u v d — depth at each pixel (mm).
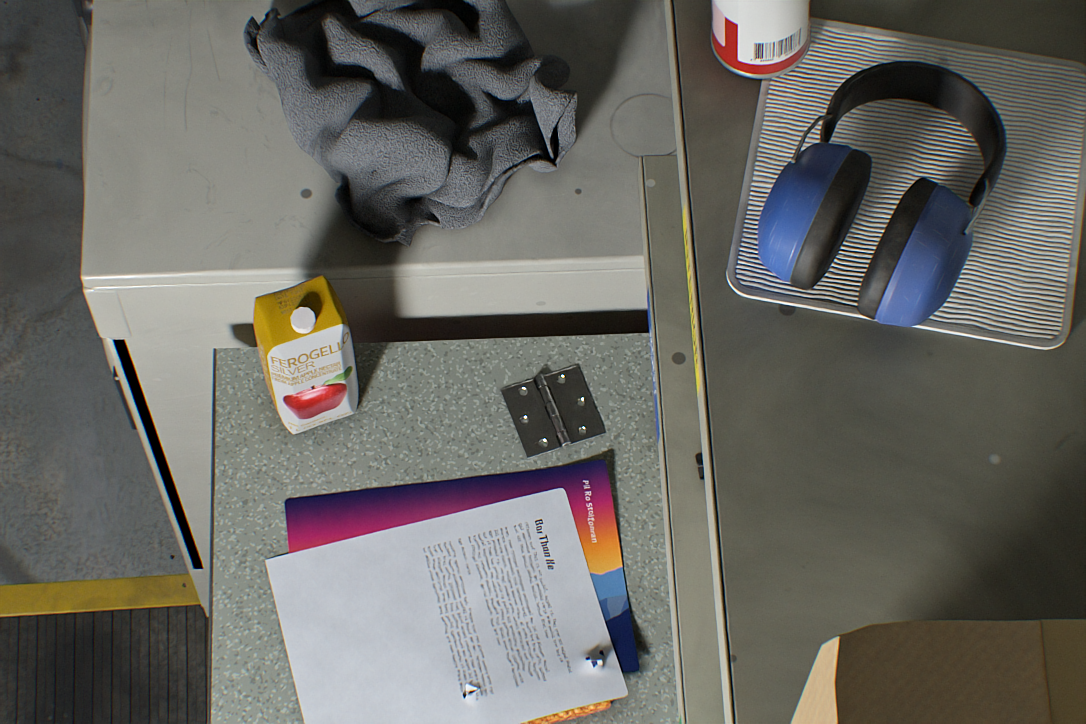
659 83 2230
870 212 1480
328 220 2162
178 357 2294
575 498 2127
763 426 1418
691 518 1724
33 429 3135
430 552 2102
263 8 2265
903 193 1487
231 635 2069
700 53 1536
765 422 1420
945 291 1395
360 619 2074
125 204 2168
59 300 3220
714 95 1522
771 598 1370
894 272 1380
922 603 1369
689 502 1730
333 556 2100
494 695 2029
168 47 2244
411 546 2104
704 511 1727
